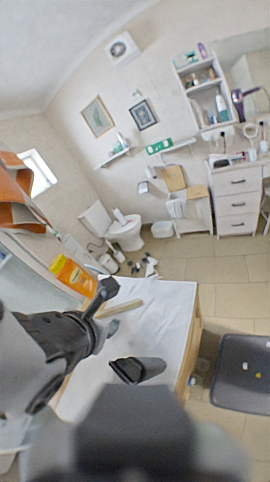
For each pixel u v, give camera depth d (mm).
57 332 86
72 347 80
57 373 53
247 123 610
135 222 1486
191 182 1307
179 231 1508
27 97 687
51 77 622
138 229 1537
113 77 688
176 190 1415
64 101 927
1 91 421
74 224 1540
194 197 1113
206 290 970
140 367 128
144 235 1977
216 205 989
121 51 447
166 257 1462
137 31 320
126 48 422
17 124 831
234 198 872
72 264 363
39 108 967
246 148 807
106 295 148
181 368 188
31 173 344
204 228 1338
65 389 215
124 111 942
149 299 352
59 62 492
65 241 1144
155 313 312
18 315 70
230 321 700
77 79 722
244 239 1087
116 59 506
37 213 328
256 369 308
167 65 524
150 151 1016
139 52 460
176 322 269
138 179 1515
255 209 844
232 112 559
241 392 269
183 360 199
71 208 1512
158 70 576
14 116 773
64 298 1306
